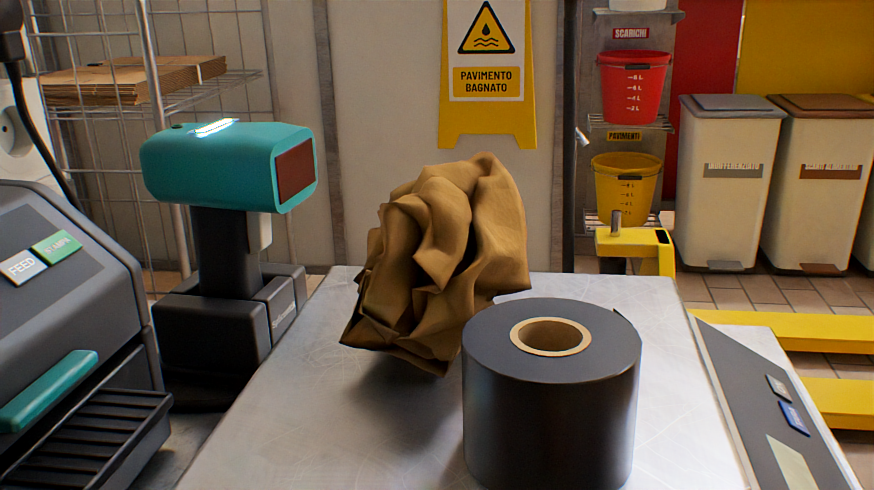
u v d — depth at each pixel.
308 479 0.290
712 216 2.641
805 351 2.190
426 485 0.284
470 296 0.330
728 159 2.551
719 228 2.655
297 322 0.417
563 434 0.256
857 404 1.785
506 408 0.259
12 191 0.386
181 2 2.210
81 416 0.356
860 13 2.724
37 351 0.332
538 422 0.256
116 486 0.397
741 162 2.549
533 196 2.269
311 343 0.393
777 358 0.531
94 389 0.376
